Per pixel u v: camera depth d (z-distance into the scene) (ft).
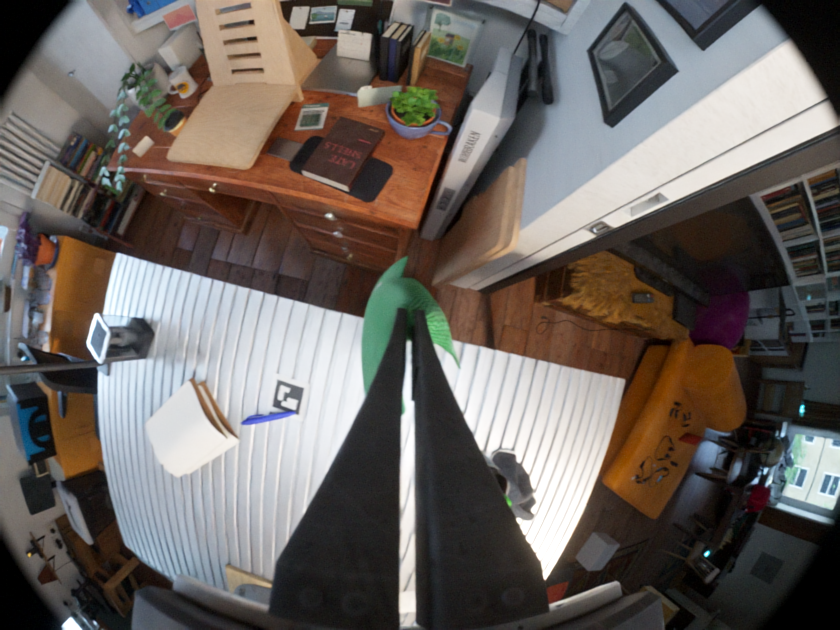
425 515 0.172
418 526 0.192
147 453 1.426
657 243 2.845
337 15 1.955
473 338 4.778
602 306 3.443
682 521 5.429
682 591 4.714
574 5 1.045
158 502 1.408
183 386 1.401
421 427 0.246
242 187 2.319
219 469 1.517
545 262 2.663
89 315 3.018
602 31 0.842
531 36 1.664
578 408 1.831
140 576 3.187
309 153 2.131
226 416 1.562
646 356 4.871
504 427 1.799
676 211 1.095
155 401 1.477
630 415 4.353
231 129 1.820
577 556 4.766
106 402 1.384
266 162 2.098
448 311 4.754
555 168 1.676
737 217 1.487
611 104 0.954
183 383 1.554
